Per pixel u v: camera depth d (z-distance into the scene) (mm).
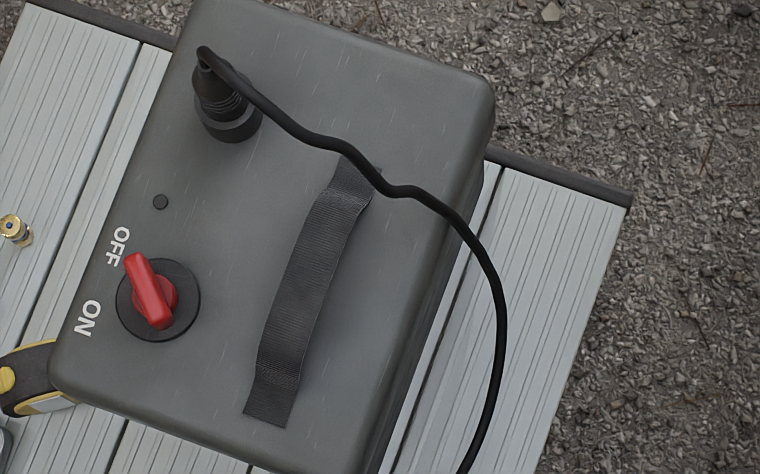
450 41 1725
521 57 1717
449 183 989
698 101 1696
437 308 1164
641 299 1661
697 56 1706
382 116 999
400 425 1172
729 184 1678
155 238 993
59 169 1224
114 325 985
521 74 1713
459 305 1186
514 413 1168
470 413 1171
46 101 1234
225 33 1015
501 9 1728
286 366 950
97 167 1222
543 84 1710
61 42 1241
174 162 1002
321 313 978
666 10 1717
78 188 1220
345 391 969
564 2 1724
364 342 974
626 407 1641
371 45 1009
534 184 1199
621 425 1638
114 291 989
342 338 975
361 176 992
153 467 1177
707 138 1688
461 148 993
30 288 1208
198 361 977
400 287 979
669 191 1680
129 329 980
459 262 1192
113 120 1228
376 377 970
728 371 1642
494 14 1725
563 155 1694
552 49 1716
